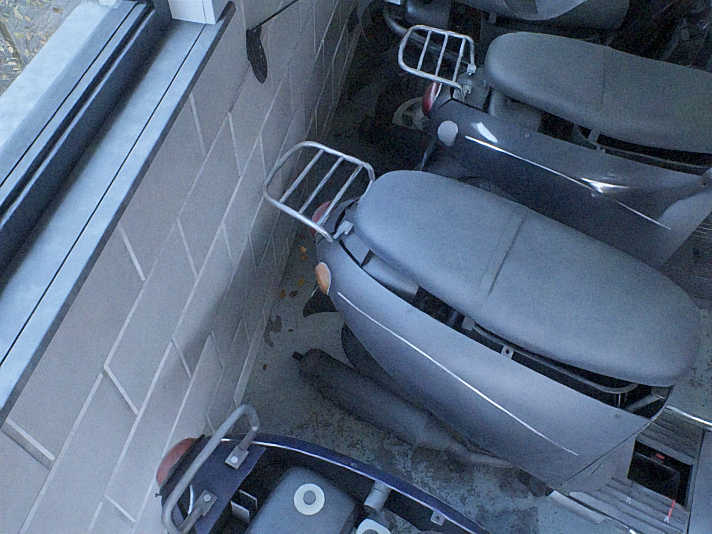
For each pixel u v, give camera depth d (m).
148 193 0.990
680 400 1.996
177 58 1.037
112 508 1.090
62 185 0.855
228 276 1.527
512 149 1.610
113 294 0.932
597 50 1.626
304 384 1.969
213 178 1.289
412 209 1.240
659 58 2.502
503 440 1.326
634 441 1.614
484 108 1.722
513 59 1.562
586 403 1.198
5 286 0.752
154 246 1.049
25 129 0.825
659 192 1.598
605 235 1.708
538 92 1.524
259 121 1.559
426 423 1.620
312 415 1.908
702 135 1.502
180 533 0.941
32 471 0.800
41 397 0.788
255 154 1.578
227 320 1.591
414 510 1.228
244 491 1.117
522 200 1.728
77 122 0.863
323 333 2.084
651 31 2.499
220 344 1.567
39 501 0.834
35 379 0.767
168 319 1.175
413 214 1.232
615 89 1.538
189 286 1.257
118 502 1.097
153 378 1.154
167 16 1.079
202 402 1.500
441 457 1.847
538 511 1.767
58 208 0.830
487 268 1.176
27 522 0.817
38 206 0.807
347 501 1.079
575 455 1.309
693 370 2.063
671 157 1.831
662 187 1.592
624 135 1.528
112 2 1.108
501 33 1.924
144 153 0.900
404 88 2.247
